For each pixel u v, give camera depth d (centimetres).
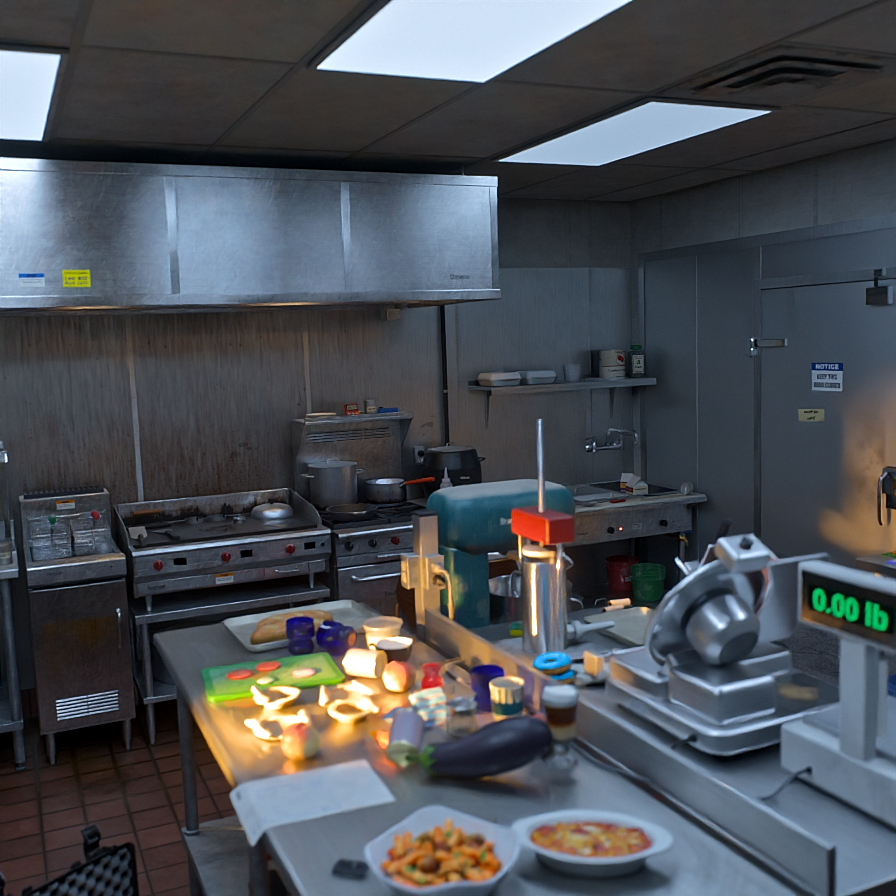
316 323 536.5
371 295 430.3
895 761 179.4
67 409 487.9
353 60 275.6
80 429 491.2
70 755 443.1
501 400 587.6
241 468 526.4
